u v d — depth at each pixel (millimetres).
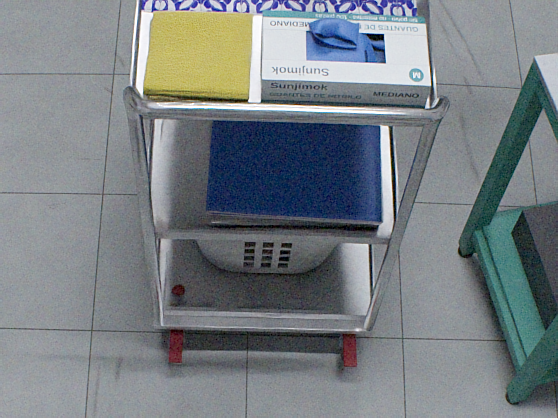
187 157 1945
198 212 1901
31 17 2650
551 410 2257
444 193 2459
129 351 2304
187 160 1942
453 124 2532
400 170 2481
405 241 2410
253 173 1884
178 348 2203
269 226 1891
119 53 2605
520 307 2185
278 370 2289
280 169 1887
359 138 1913
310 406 2259
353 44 1509
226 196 1863
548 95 1739
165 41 1569
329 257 2237
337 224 1882
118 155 2491
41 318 2332
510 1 2685
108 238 2408
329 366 2293
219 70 1544
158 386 2274
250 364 2294
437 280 2373
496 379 2284
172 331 2223
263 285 2211
